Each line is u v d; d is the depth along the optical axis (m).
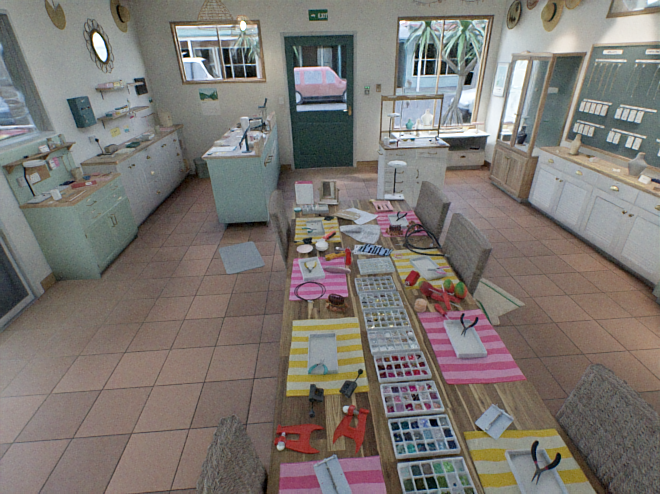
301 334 1.629
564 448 1.136
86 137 4.013
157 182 4.930
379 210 2.839
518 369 1.421
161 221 4.629
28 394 2.270
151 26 5.351
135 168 4.340
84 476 1.814
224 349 2.578
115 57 4.716
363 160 6.598
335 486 1.039
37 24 3.372
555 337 2.607
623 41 3.532
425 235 2.476
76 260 3.340
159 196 4.969
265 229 4.343
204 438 1.980
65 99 3.702
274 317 2.880
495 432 1.180
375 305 1.772
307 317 1.735
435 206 2.516
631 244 3.223
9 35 3.101
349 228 2.530
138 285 3.333
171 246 4.010
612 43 3.619
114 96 4.639
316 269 2.110
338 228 2.611
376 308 1.755
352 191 5.465
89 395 2.252
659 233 2.955
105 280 3.422
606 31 3.725
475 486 1.045
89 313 2.981
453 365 1.448
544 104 4.248
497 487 1.040
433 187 2.632
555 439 1.162
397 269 2.096
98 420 2.094
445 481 1.046
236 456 0.947
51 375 2.403
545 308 2.900
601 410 1.088
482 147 6.224
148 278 3.435
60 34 3.681
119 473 1.823
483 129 6.481
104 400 2.216
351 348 1.544
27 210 3.071
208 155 3.954
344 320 1.705
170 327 2.802
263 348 2.578
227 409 2.139
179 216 4.761
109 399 2.222
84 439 1.991
